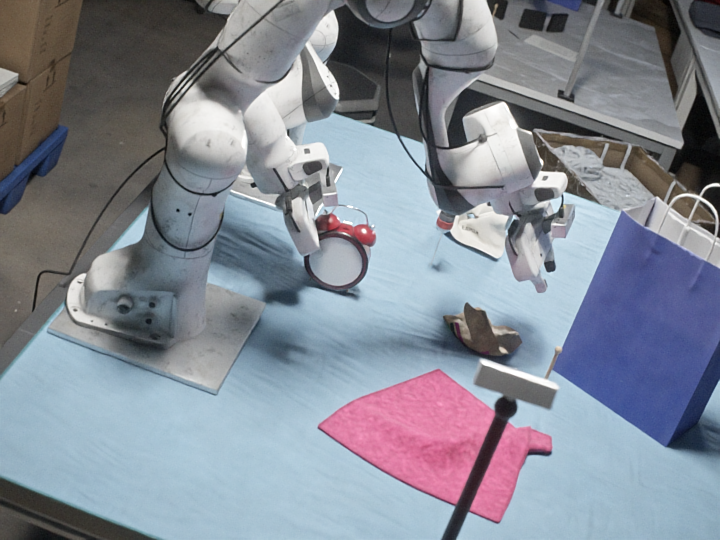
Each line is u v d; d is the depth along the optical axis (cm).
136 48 526.4
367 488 163.2
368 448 170.5
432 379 191.2
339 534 153.2
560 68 422.6
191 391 171.1
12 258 351.0
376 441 172.5
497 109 187.0
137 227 207.5
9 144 356.0
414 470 169.0
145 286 174.4
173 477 153.7
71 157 418.3
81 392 163.3
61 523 147.3
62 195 392.8
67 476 147.6
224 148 157.9
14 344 168.6
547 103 393.2
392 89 570.2
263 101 188.5
